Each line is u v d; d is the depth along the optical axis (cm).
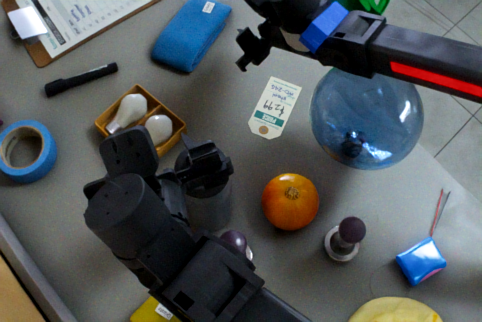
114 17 97.9
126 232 40.7
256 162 85.9
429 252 77.5
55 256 78.9
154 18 98.4
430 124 192.9
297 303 76.4
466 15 216.5
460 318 75.1
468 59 53.8
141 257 41.1
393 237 80.7
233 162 85.9
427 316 74.2
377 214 82.3
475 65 52.9
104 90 91.5
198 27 93.8
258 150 86.8
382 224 81.6
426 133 191.2
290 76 92.9
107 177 55.7
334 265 78.8
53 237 80.1
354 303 76.3
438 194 83.7
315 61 94.4
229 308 38.5
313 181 84.6
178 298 44.2
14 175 80.8
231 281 40.2
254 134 88.0
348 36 62.4
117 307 75.8
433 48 56.8
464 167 185.5
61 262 78.5
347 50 63.6
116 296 76.5
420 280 75.7
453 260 79.0
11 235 76.1
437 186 84.3
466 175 184.2
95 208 42.9
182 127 85.1
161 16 98.6
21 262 69.4
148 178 49.1
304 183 78.1
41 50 94.9
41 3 99.8
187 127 88.5
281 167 85.6
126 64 93.8
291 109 90.0
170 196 51.0
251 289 39.0
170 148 86.3
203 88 91.7
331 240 79.0
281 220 76.4
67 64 93.9
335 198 83.4
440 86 57.4
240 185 84.2
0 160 81.7
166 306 41.4
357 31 63.2
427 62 56.1
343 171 85.3
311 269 78.5
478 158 187.1
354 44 61.7
